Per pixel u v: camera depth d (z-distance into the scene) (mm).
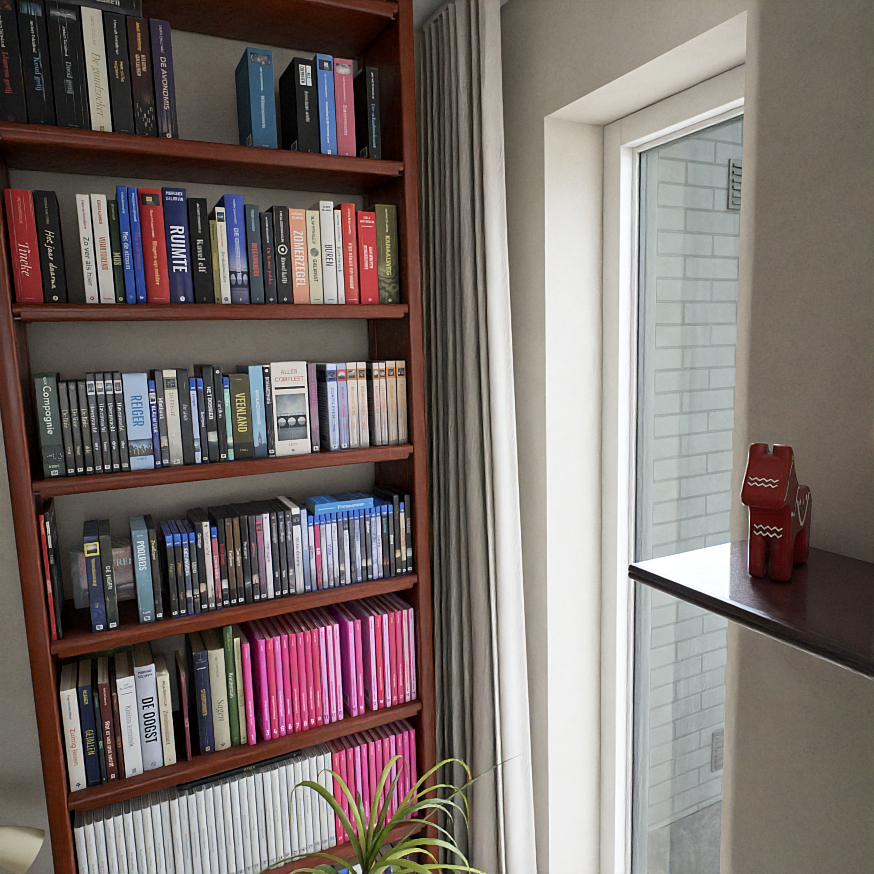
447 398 1673
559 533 1659
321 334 1706
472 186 1507
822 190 959
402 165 1472
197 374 1426
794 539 882
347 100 1438
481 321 1493
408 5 1437
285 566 1474
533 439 1659
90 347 1480
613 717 1737
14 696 1489
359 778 1613
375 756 1631
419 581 1602
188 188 1533
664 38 1189
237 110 1459
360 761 1612
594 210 1599
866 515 943
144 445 1321
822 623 749
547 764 1729
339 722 1566
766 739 1125
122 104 1252
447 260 1603
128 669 1397
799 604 803
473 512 1556
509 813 1598
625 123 1519
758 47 1029
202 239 1340
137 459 1318
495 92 1453
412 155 1478
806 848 1075
